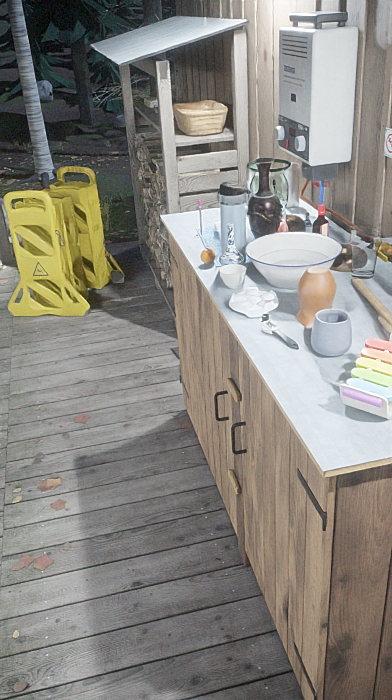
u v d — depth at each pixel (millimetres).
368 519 1269
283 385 1400
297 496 1408
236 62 2975
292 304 1754
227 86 3404
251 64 2962
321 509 1255
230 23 2945
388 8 1758
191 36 2934
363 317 1658
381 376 1300
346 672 1514
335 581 1340
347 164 2166
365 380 1299
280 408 1350
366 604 1403
